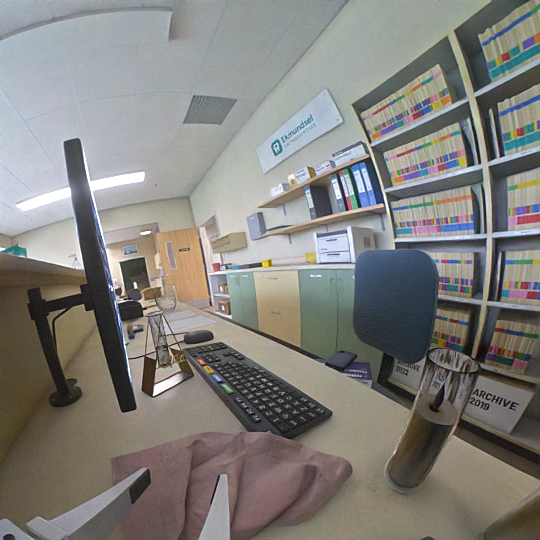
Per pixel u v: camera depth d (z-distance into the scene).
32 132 1.610
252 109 1.635
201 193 4.199
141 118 1.851
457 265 0.309
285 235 2.169
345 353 0.592
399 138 0.360
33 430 0.386
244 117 1.832
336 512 0.111
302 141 1.289
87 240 0.197
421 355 0.306
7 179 2.354
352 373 0.489
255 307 2.542
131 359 0.708
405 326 0.373
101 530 0.095
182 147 2.642
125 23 0.503
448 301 0.466
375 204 0.758
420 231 0.485
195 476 0.220
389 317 0.449
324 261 1.300
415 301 0.322
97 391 0.525
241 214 2.987
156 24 0.527
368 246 0.987
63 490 0.234
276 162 1.795
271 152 1.788
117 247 12.401
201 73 1.116
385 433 0.158
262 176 2.165
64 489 0.236
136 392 0.485
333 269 1.212
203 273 5.167
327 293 1.332
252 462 0.220
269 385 0.355
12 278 0.358
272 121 1.508
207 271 5.164
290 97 1.068
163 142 2.460
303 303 1.649
